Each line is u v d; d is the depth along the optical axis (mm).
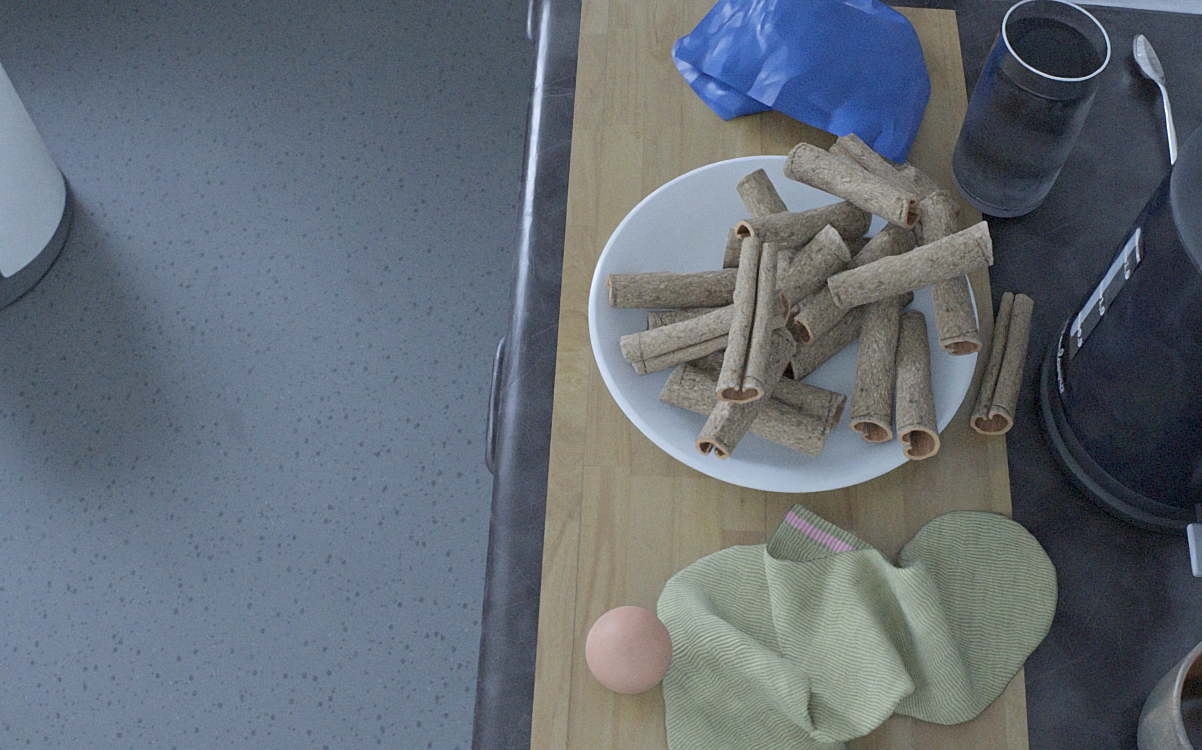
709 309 780
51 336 1799
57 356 1784
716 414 709
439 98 1976
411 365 1771
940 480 759
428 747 1539
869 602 698
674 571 737
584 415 781
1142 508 725
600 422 779
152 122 1967
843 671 685
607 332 774
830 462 744
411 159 1925
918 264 732
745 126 876
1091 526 745
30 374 1772
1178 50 909
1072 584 730
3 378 1769
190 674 1580
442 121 1956
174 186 1911
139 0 2085
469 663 1586
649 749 692
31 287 1829
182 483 1696
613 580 735
